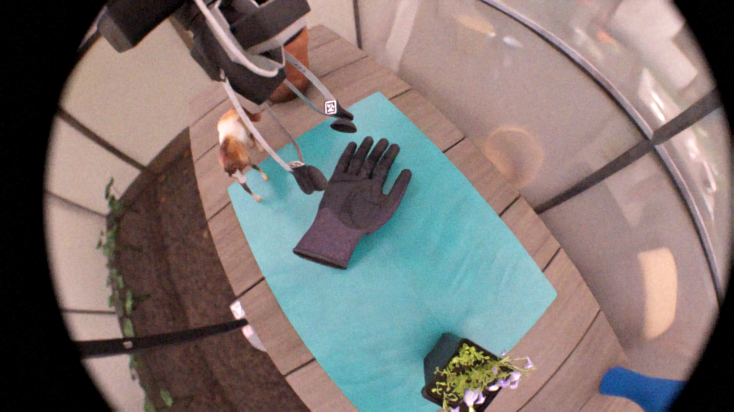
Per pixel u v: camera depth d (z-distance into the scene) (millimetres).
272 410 738
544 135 395
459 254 345
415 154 407
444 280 331
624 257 322
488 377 190
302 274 331
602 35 168
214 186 386
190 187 1168
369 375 278
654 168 202
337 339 297
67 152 410
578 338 282
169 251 1009
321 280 329
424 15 422
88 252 620
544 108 353
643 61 136
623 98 197
